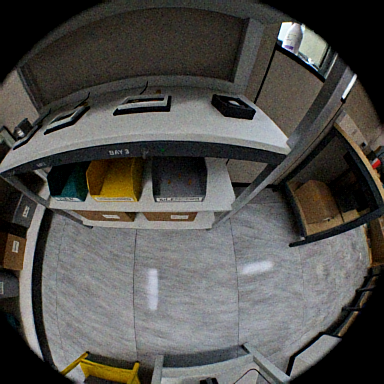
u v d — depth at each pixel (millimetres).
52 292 531
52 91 262
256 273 750
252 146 196
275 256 808
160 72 331
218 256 815
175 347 477
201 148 202
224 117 217
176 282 720
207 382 199
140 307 617
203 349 469
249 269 767
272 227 931
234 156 217
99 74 288
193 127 186
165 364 388
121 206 473
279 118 473
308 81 237
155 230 885
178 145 195
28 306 292
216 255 818
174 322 580
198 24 156
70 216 609
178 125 187
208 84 324
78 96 293
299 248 831
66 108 281
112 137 173
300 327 442
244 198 398
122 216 662
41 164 185
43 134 197
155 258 790
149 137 181
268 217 976
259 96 393
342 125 309
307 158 660
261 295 663
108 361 329
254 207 1018
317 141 533
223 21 133
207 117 209
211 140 190
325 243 836
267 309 600
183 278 735
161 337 515
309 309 518
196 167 585
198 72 335
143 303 633
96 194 466
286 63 214
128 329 522
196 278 738
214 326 566
